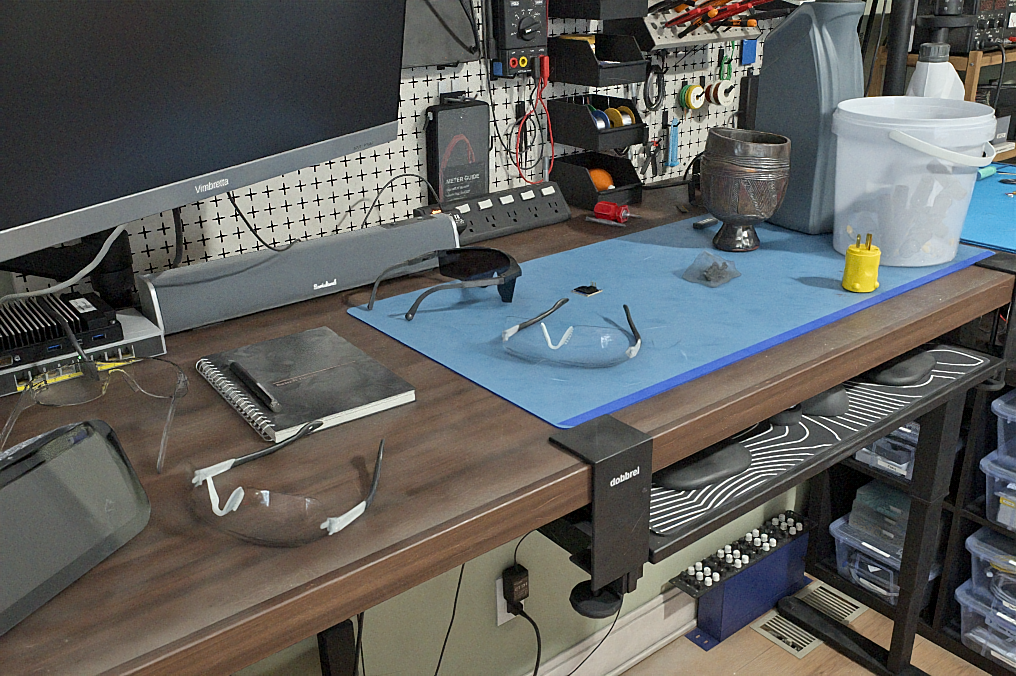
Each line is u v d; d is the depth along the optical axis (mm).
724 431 878
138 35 711
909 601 2060
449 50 1381
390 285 1214
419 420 854
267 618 609
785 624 2352
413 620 1758
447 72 1427
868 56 2145
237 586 631
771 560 2338
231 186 858
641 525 829
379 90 1025
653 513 901
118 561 662
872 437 1049
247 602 615
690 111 1793
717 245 1316
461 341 1023
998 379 1252
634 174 1586
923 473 1938
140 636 586
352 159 1369
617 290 1167
